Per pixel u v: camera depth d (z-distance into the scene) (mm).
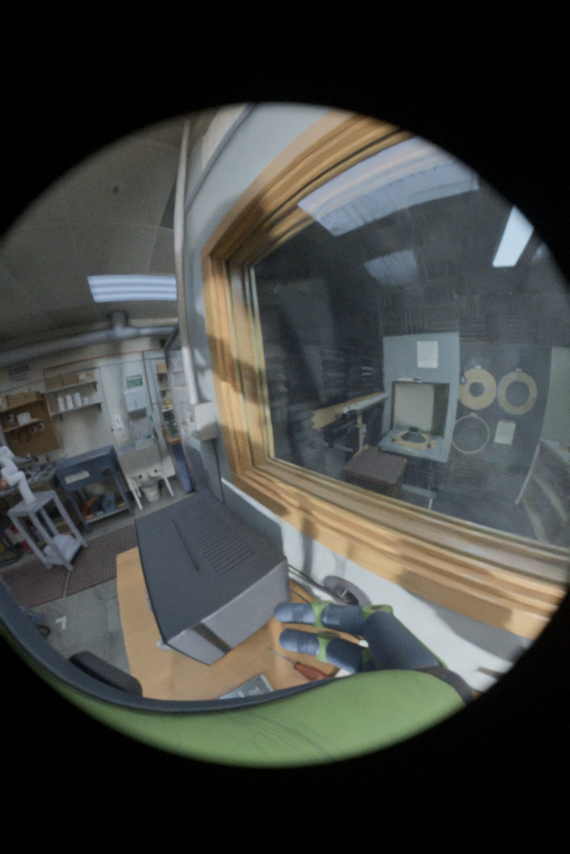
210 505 461
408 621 162
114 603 809
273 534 414
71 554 1029
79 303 1110
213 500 483
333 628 63
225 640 214
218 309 325
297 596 362
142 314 1941
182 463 2250
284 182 119
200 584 238
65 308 1053
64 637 402
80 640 443
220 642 206
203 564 280
